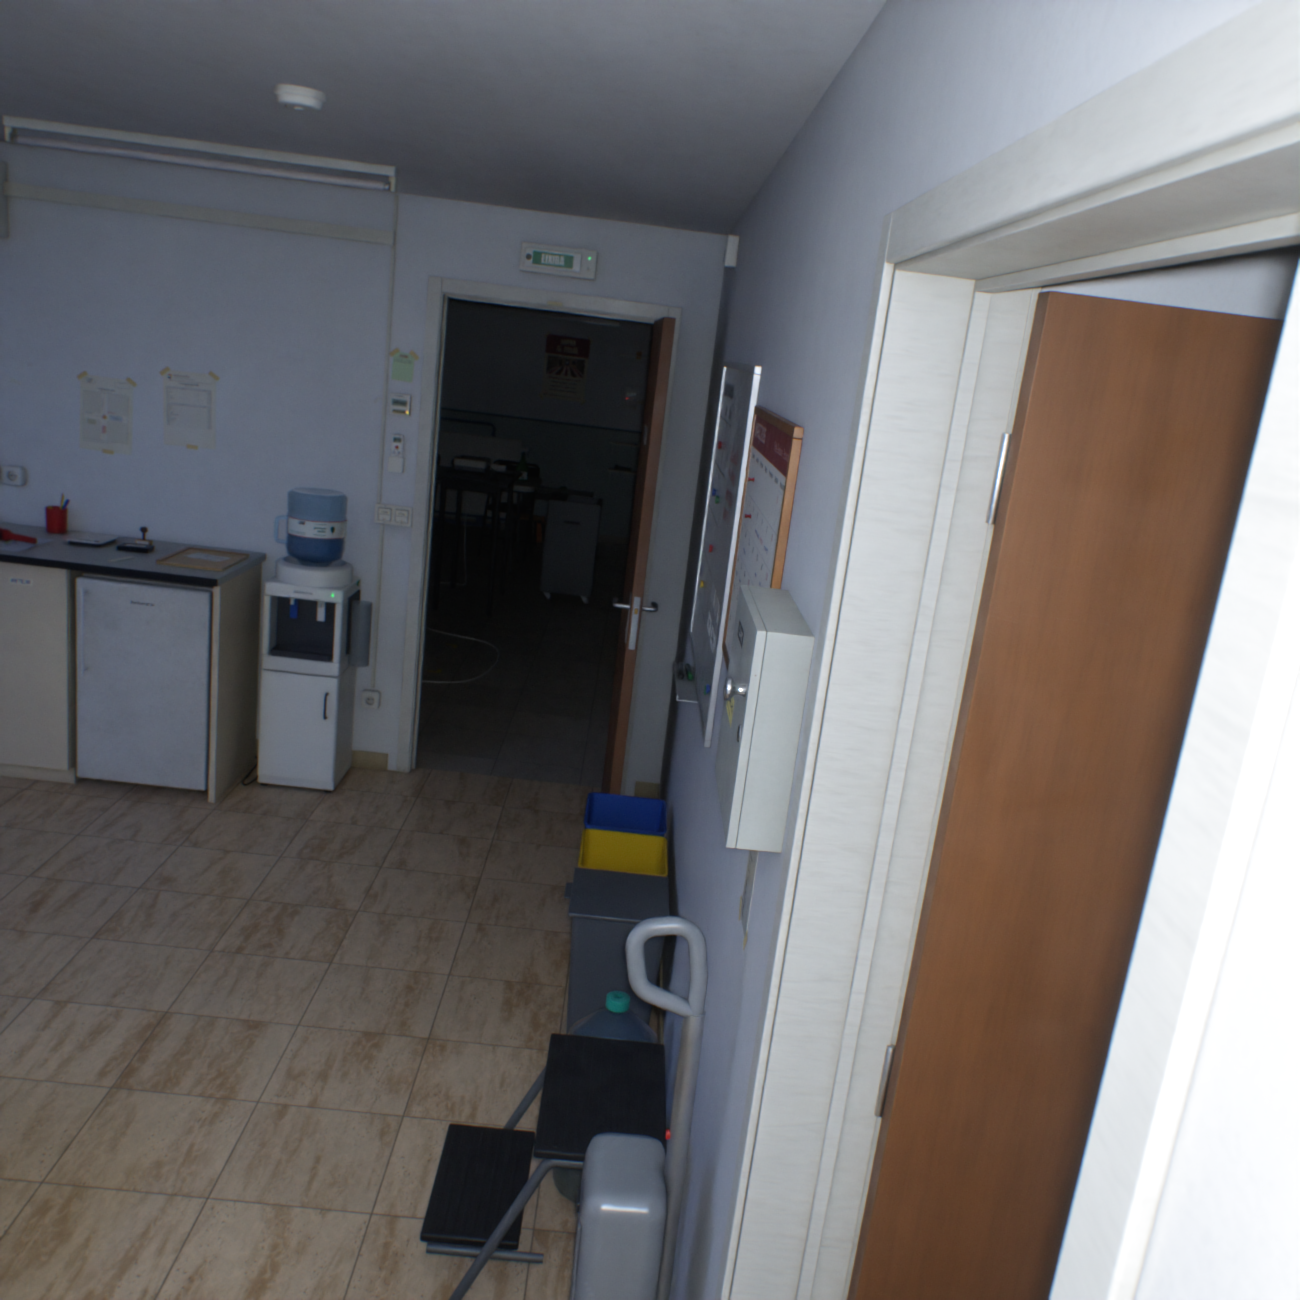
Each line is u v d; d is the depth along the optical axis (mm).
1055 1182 1561
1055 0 850
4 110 3792
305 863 4405
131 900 3984
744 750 1618
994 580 1359
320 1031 3392
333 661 4915
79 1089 3024
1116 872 1451
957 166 1086
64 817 4534
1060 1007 1496
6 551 4586
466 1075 3275
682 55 2004
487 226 4834
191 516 5117
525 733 6139
